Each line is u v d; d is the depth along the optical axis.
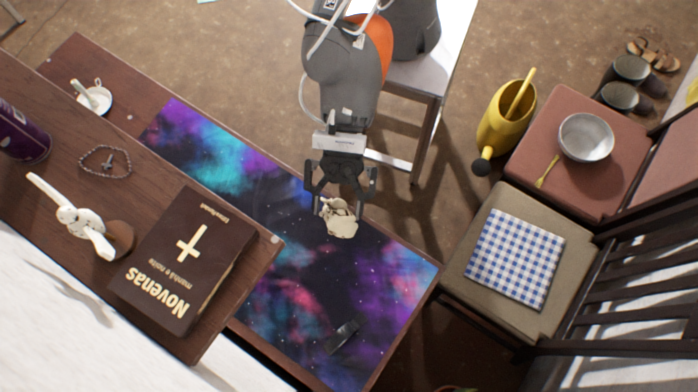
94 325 0.494
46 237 0.660
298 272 1.203
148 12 2.485
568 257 1.547
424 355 1.894
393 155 2.186
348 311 1.169
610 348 1.099
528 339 1.468
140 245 0.626
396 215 2.090
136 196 0.678
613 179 1.634
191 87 2.328
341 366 1.127
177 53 2.396
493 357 1.886
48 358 0.337
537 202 1.614
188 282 0.609
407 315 1.163
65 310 0.474
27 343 0.337
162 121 1.355
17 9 2.509
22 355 0.313
